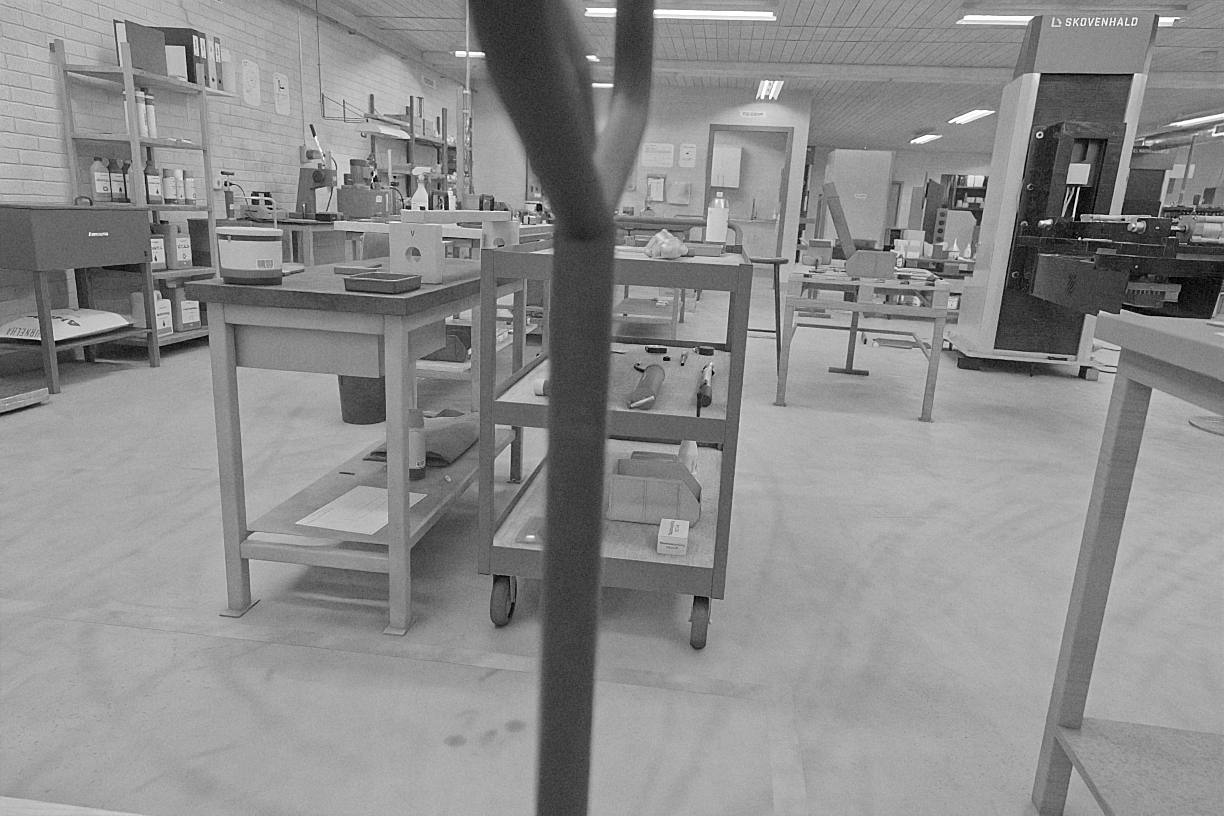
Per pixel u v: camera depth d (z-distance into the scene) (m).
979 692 1.789
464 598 2.083
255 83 6.086
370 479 2.338
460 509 2.678
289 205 6.678
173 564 2.193
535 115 0.271
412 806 1.369
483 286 1.730
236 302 1.742
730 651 1.898
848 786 1.471
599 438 0.416
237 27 5.826
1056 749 1.396
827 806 1.419
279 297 1.727
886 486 3.135
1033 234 5.281
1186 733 1.387
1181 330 1.110
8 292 4.139
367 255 3.552
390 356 1.758
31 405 3.640
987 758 1.571
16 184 4.139
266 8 6.160
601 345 0.403
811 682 1.790
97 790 1.376
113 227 4.106
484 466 1.828
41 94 4.248
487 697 1.675
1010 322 5.598
